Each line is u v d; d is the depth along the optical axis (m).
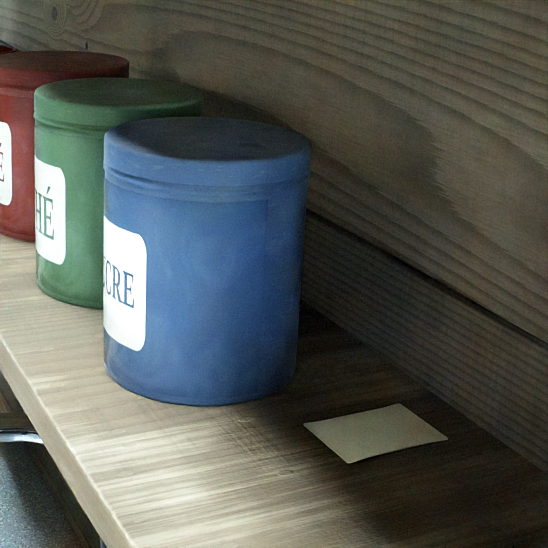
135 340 0.528
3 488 1.371
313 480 0.467
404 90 0.561
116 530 0.429
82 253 0.636
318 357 0.597
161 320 0.517
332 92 0.628
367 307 0.618
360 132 0.605
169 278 0.509
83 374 0.557
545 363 0.481
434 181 0.545
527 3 0.465
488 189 0.506
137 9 0.910
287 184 0.512
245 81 0.732
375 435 0.496
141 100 0.629
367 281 0.615
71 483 0.487
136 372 0.533
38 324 0.618
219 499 0.447
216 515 0.435
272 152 0.511
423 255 0.561
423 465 0.485
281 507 0.444
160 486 0.454
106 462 0.471
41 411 0.525
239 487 0.458
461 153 0.522
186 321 0.514
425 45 0.539
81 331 0.612
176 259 0.505
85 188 0.622
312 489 0.459
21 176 0.749
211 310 0.513
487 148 0.503
